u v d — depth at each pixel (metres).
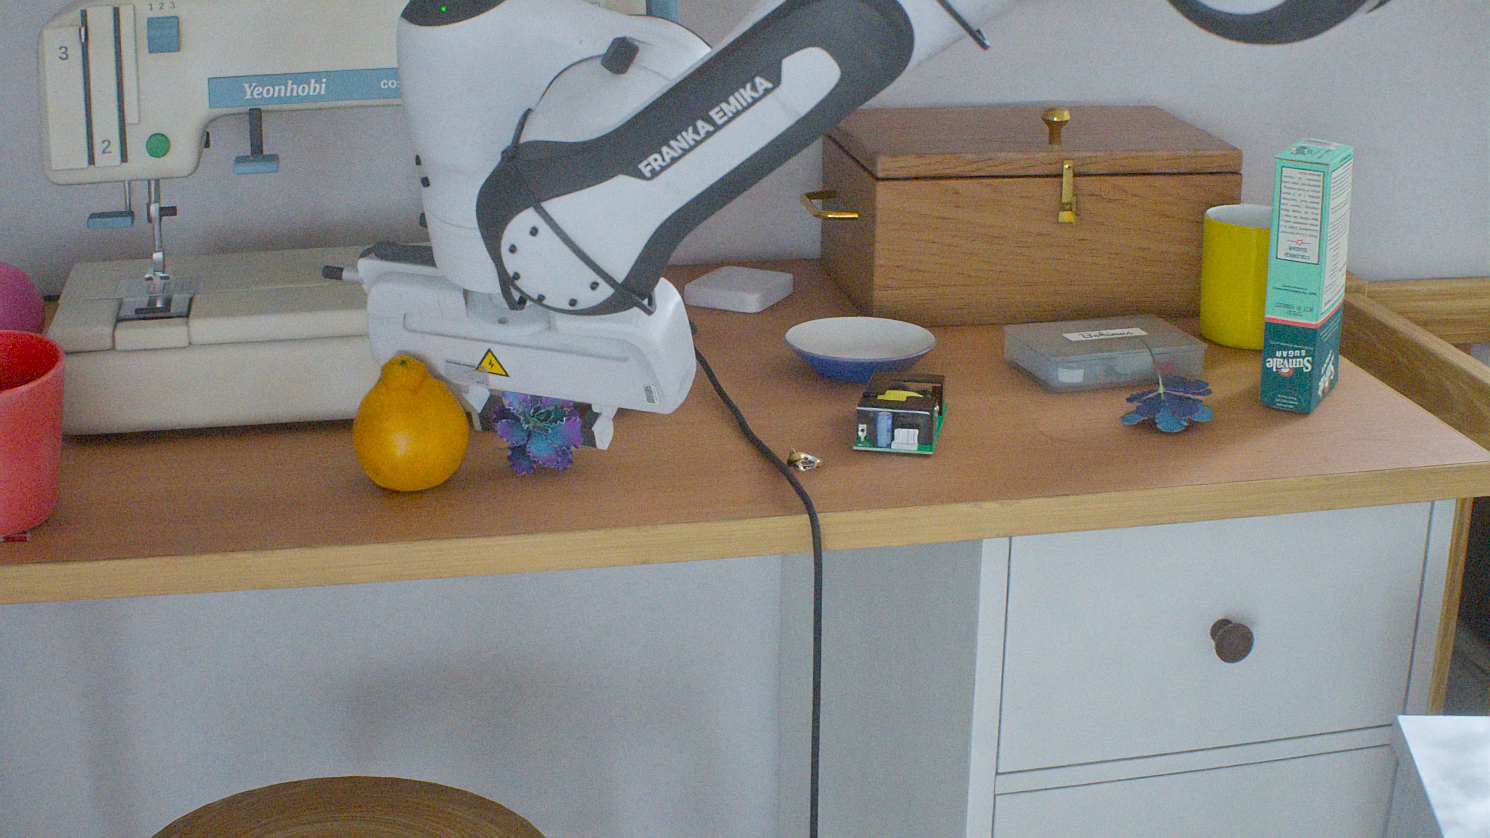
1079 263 1.587
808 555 1.745
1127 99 1.802
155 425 1.324
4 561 1.134
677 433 1.348
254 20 1.293
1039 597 1.284
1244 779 1.359
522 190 0.998
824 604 1.696
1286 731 1.354
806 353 1.436
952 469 1.283
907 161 1.541
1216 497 1.257
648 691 1.893
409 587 1.818
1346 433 1.347
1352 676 1.351
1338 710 1.357
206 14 1.286
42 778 1.809
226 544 1.163
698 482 1.261
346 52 1.311
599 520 1.201
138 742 1.816
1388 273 1.905
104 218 1.352
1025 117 1.693
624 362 1.202
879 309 1.574
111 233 1.672
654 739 1.910
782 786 1.907
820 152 1.766
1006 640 1.290
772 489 1.250
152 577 1.145
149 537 1.171
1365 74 1.838
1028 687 1.303
